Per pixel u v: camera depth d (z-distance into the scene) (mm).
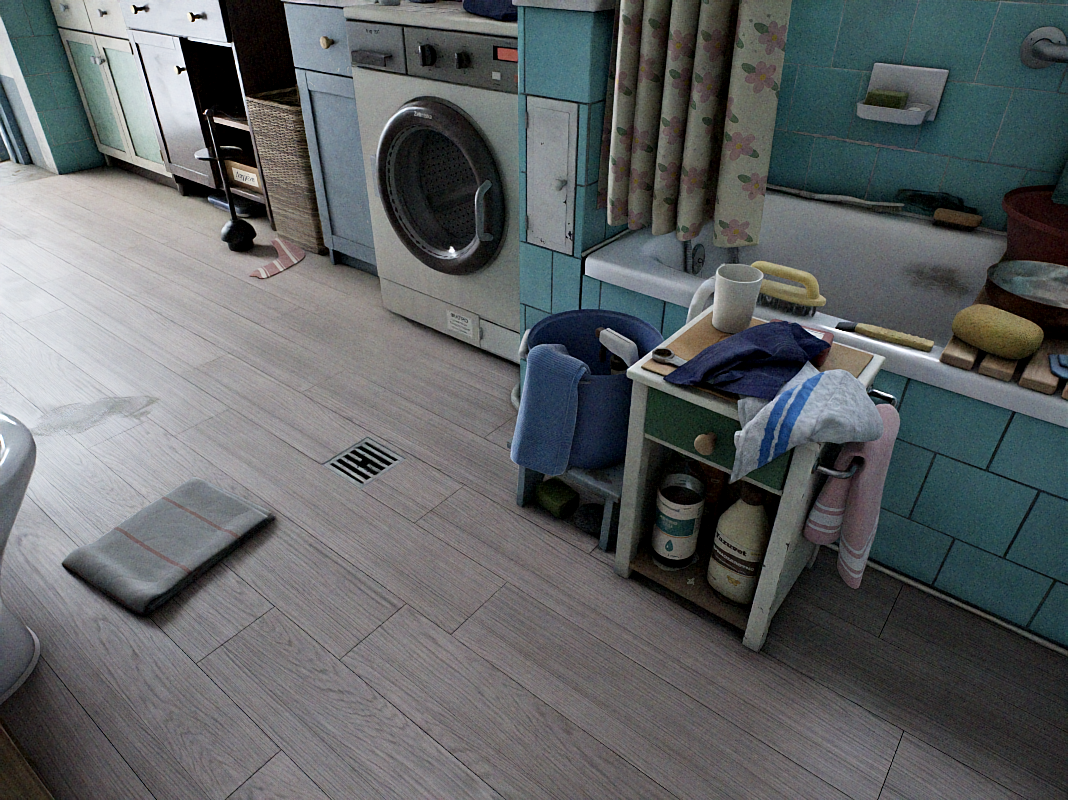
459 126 1620
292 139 2372
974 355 1097
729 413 997
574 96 1317
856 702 1120
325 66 2075
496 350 1944
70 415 1757
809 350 1067
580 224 1438
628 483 1208
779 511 1033
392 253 2037
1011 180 1532
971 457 1152
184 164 2978
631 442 1160
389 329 2138
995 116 1501
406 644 1206
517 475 1576
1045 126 1456
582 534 1425
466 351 2031
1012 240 1355
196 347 2042
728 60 1227
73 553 1340
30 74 3188
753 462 964
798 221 1758
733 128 1166
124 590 1269
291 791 1001
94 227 2837
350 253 2410
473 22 1508
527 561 1364
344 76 2057
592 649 1199
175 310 2236
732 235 1272
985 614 1254
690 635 1224
